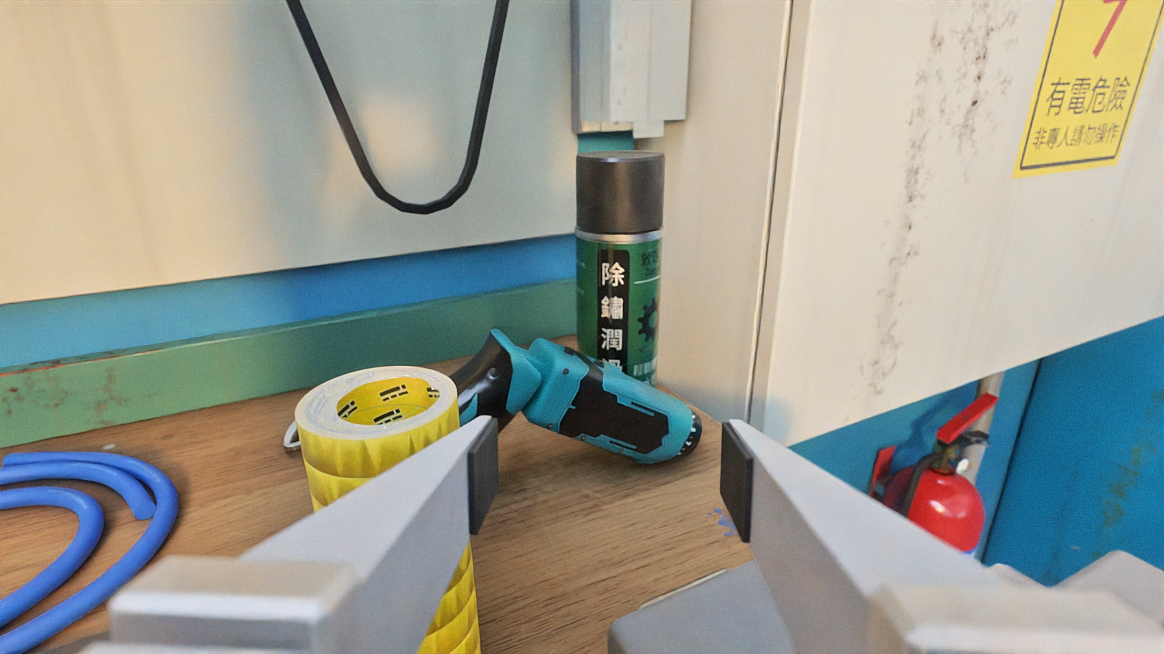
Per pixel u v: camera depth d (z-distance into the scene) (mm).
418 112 524
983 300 641
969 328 646
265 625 75
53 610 294
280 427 484
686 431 406
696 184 565
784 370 530
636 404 380
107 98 427
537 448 449
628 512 378
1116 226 722
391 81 507
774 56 457
